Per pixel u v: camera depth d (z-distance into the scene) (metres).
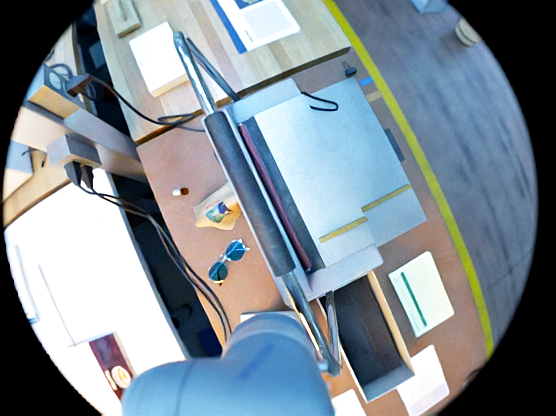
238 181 0.258
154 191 0.672
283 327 0.172
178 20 0.714
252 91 0.731
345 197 0.465
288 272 0.250
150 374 0.116
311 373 0.120
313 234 0.460
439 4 1.612
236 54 0.704
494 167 1.598
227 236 0.663
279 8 0.716
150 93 0.694
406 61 1.655
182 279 1.303
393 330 0.589
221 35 0.709
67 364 0.629
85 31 1.421
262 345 0.143
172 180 0.674
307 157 0.471
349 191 0.466
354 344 0.600
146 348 0.638
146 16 0.716
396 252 0.661
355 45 1.661
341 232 0.444
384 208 0.595
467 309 0.648
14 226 0.662
